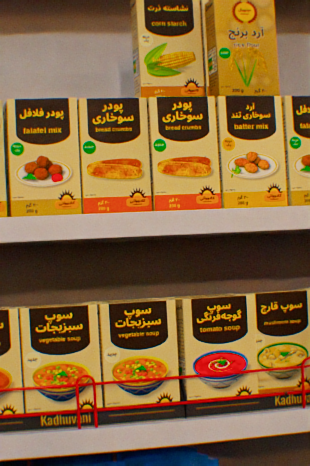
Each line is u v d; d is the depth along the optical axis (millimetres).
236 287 1802
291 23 1844
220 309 1438
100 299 1743
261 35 1459
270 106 1460
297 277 1830
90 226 1375
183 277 1779
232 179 1442
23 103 1374
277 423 1431
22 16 1725
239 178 1444
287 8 1843
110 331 1400
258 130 1454
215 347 1434
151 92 1467
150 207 1420
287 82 1838
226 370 1437
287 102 1465
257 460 1802
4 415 1350
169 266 1774
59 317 1383
